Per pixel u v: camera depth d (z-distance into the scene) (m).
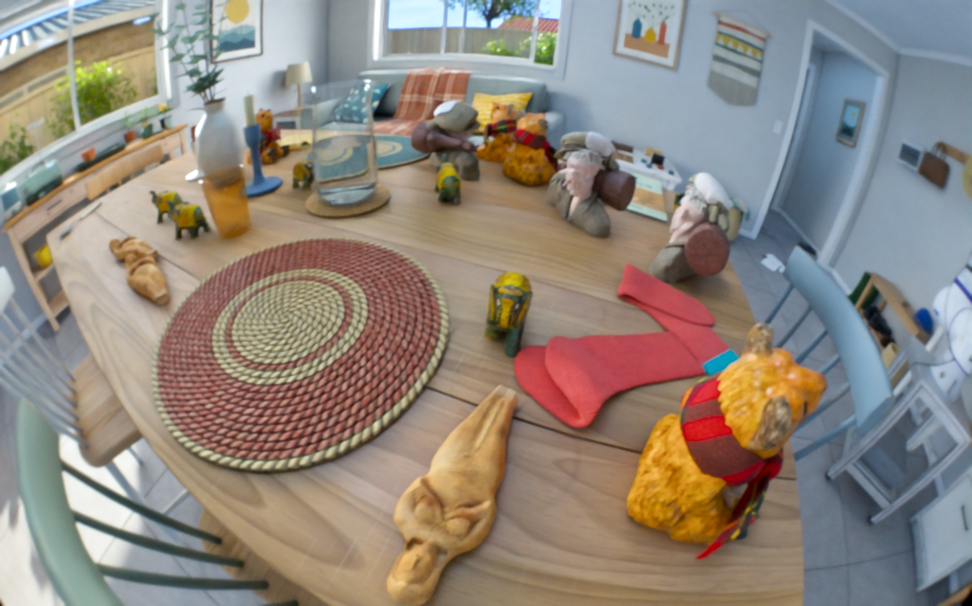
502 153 0.733
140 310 0.290
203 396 0.223
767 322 0.542
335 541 0.164
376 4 2.527
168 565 0.482
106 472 0.601
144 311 0.290
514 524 0.187
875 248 1.638
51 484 0.090
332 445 0.214
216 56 0.460
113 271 0.341
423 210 0.524
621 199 0.484
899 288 1.298
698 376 0.293
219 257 0.390
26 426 0.091
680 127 2.355
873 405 0.215
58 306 0.997
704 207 0.384
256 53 2.160
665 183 2.092
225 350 0.264
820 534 0.616
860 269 1.839
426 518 0.166
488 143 0.737
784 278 2.053
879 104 1.279
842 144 2.093
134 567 0.415
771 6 1.416
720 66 1.917
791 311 1.706
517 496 0.203
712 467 0.142
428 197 0.566
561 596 0.148
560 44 2.321
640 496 0.177
